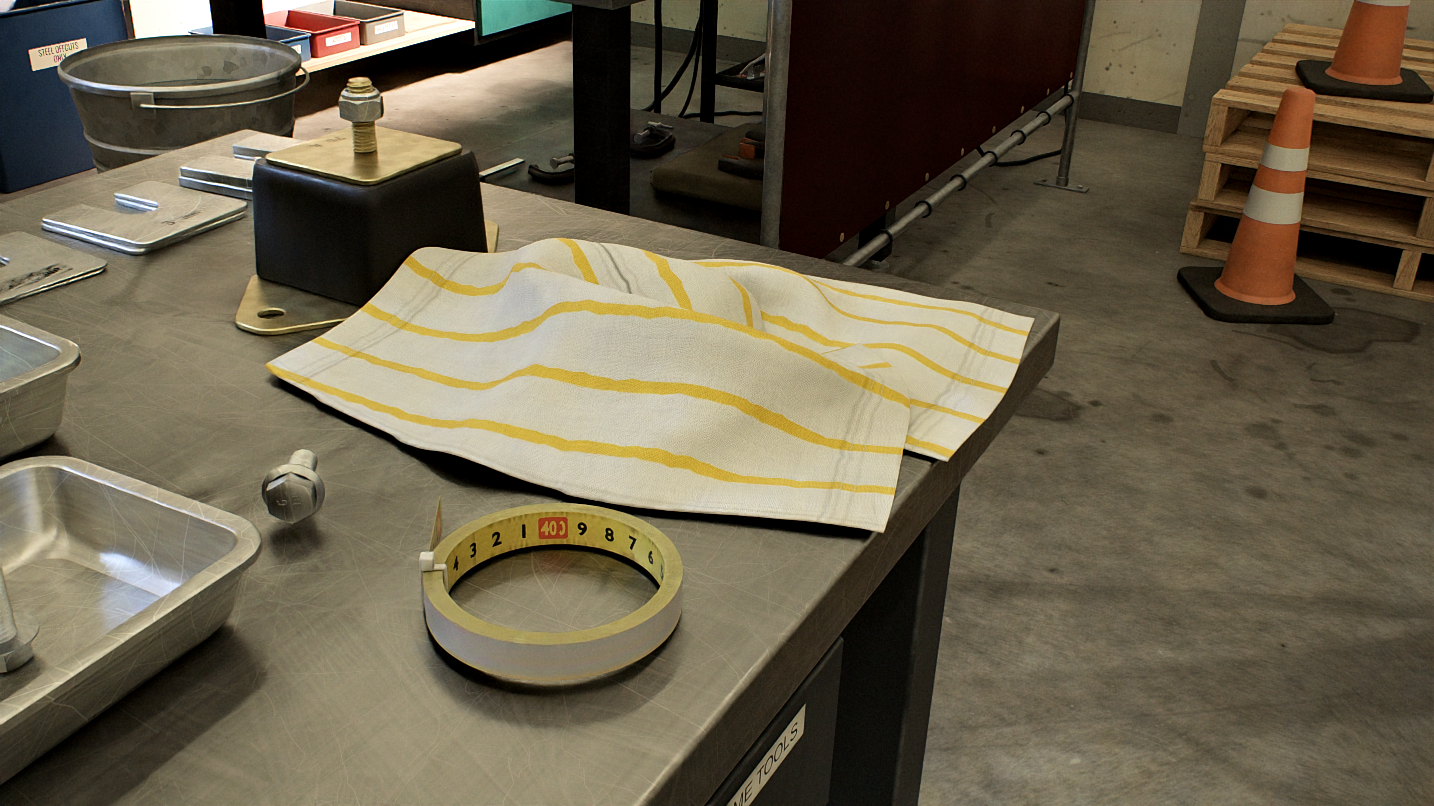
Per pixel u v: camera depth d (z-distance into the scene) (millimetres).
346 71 4456
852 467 515
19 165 3296
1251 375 2615
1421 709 1741
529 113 4083
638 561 456
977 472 2245
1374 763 1647
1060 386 2544
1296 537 2099
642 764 372
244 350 596
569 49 4842
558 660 395
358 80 636
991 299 676
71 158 3417
